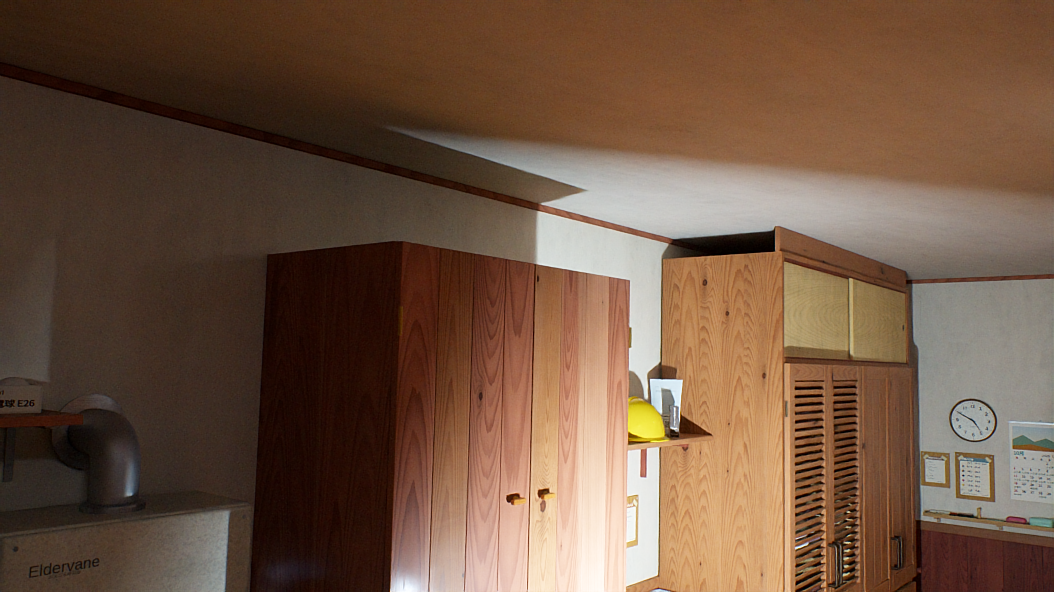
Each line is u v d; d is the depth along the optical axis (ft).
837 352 12.221
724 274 10.930
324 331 6.168
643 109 5.877
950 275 15.454
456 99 5.757
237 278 6.504
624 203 9.325
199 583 5.278
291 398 6.357
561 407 7.048
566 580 7.017
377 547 5.613
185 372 6.145
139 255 5.909
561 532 6.987
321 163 7.167
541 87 5.461
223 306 6.402
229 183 6.479
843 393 11.958
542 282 6.905
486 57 4.946
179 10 4.379
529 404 6.717
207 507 5.401
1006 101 5.508
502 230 8.998
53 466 5.421
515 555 6.516
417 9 4.292
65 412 5.025
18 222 5.311
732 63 4.943
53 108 5.498
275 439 6.443
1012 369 15.154
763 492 10.355
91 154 5.677
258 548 6.466
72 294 5.550
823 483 11.096
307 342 6.288
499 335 6.460
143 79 5.500
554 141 6.786
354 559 5.750
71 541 4.695
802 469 10.995
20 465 5.271
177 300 6.117
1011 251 12.238
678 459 11.132
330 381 6.076
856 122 6.059
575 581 7.116
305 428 6.217
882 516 13.081
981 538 15.223
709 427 10.886
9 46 4.961
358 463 5.806
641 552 10.955
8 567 4.445
